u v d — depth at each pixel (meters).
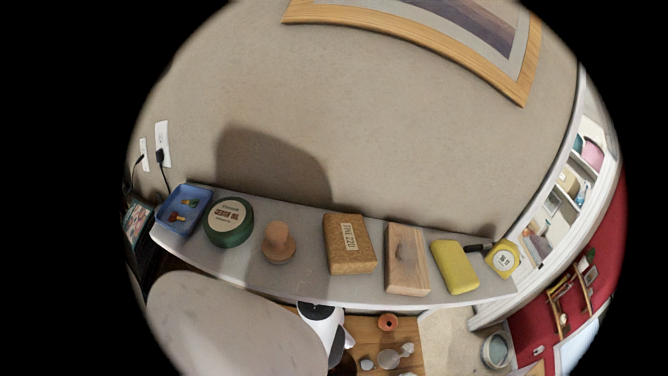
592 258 0.610
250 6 0.072
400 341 0.618
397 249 0.282
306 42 0.157
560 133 0.230
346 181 0.303
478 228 0.400
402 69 0.195
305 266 0.238
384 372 0.499
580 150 0.775
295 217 0.297
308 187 0.305
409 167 0.293
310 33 0.148
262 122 0.224
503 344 1.220
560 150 0.251
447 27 0.137
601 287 0.379
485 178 0.311
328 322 0.282
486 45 0.145
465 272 0.283
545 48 0.104
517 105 0.208
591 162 0.575
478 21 0.117
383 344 0.594
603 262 0.453
